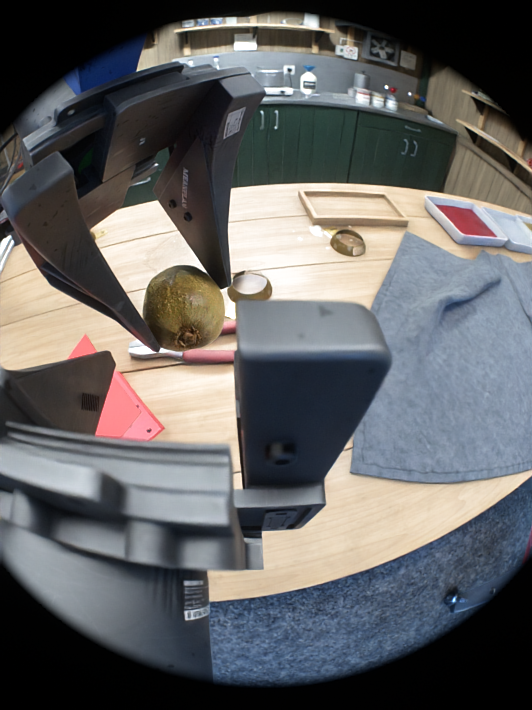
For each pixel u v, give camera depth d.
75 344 0.373
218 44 1.341
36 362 0.356
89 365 0.127
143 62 1.326
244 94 0.082
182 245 0.481
